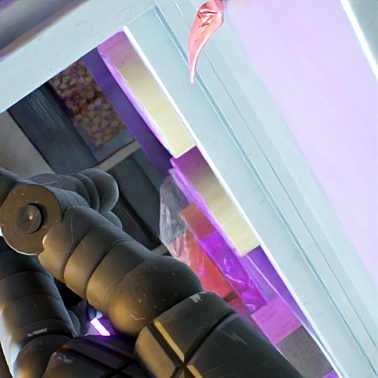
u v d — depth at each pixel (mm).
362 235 457
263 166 529
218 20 398
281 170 535
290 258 603
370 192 379
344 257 556
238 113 507
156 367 156
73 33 458
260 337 162
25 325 170
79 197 184
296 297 621
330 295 623
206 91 518
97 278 167
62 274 172
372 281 519
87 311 232
